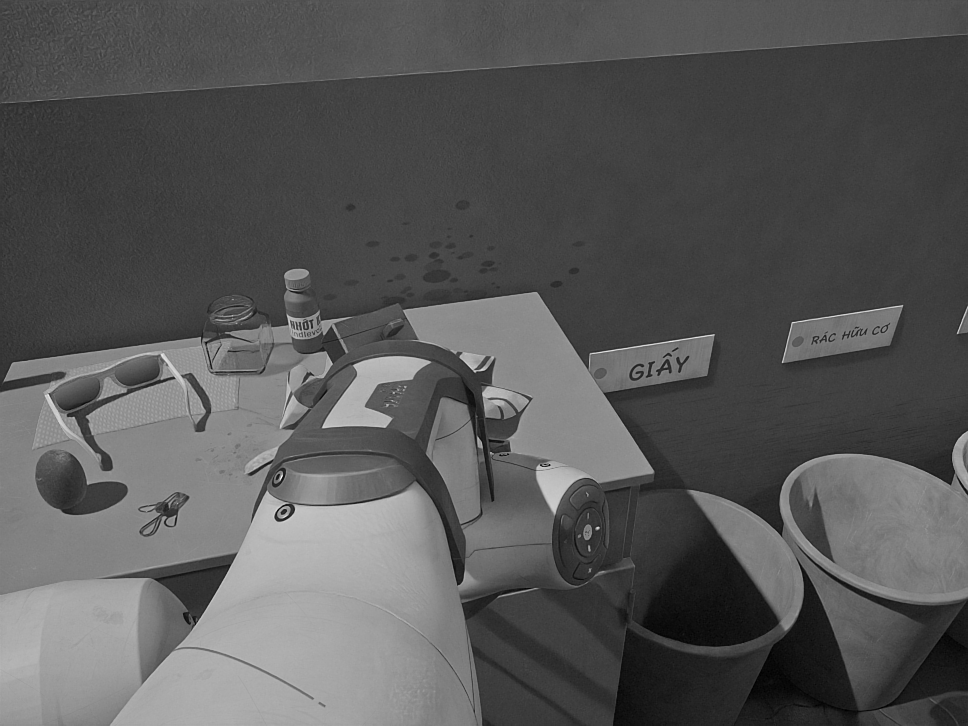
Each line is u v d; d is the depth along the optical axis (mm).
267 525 285
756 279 1343
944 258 1430
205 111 968
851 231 1339
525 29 1015
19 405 977
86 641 386
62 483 788
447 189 1107
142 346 1092
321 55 969
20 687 369
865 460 1568
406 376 424
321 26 950
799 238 1318
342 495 286
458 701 226
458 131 1065
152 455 893
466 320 1143
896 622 1338
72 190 979
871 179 1289
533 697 1054
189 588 784
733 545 1485
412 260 1154
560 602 954
